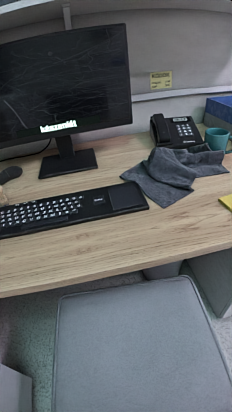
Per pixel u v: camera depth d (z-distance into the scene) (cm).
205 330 53.7
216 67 85.1
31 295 117.7
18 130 68.5
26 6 41.5
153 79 84.8
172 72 84.2
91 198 57.8
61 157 81.2
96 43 56.8
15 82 59.3
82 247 45.9
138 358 50.6
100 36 55.8
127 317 59.1
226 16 71.2
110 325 57.3
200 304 60.3
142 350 52.0
